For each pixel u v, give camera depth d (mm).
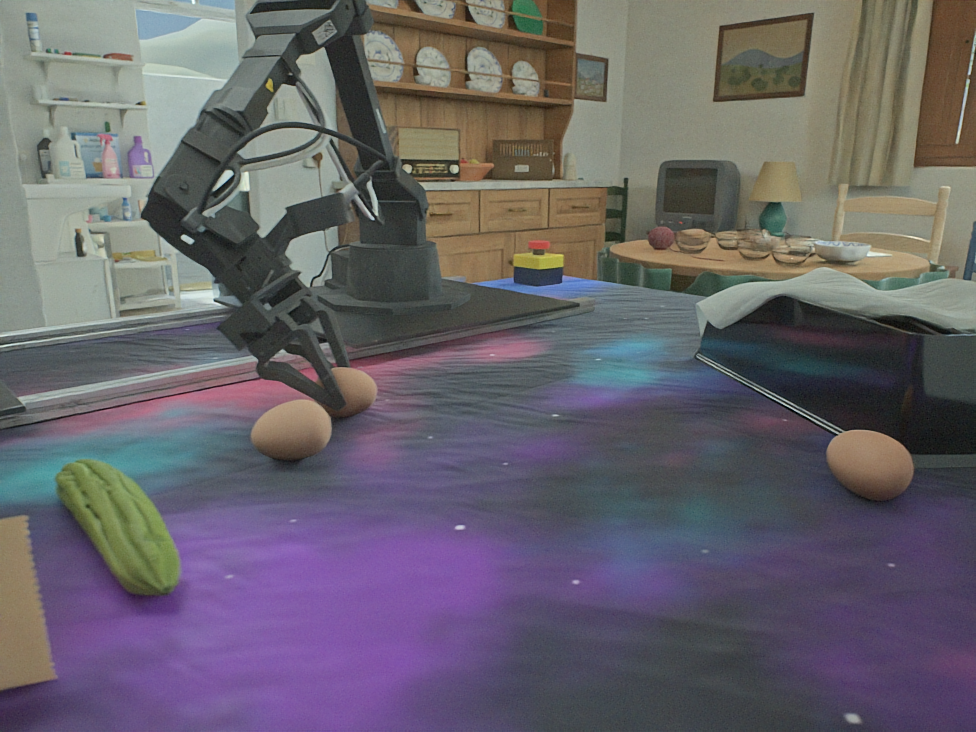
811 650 334
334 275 1162
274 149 2971
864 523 454
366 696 303
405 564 403
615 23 4258
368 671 318
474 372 780
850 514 465
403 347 874
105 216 4871
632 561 408
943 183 3300
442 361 823
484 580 388
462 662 324
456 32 3397
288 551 416
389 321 906
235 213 594
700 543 428
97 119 4941
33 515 456
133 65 4858
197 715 291
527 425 621
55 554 411
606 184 3783
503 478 515
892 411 541
